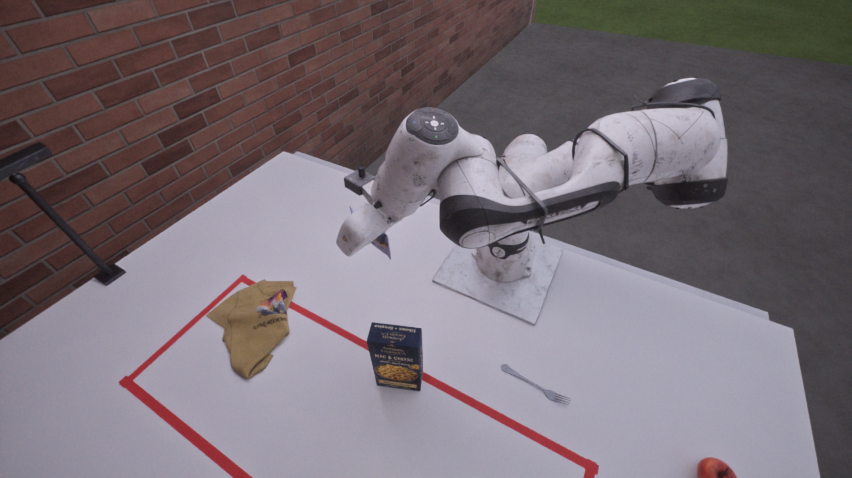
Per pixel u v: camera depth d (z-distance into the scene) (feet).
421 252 3.799
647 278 3.531
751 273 7.199
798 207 8.583
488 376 2.861
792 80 13.700
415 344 2.316
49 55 3.819
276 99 6.534
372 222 2.026
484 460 2.453
